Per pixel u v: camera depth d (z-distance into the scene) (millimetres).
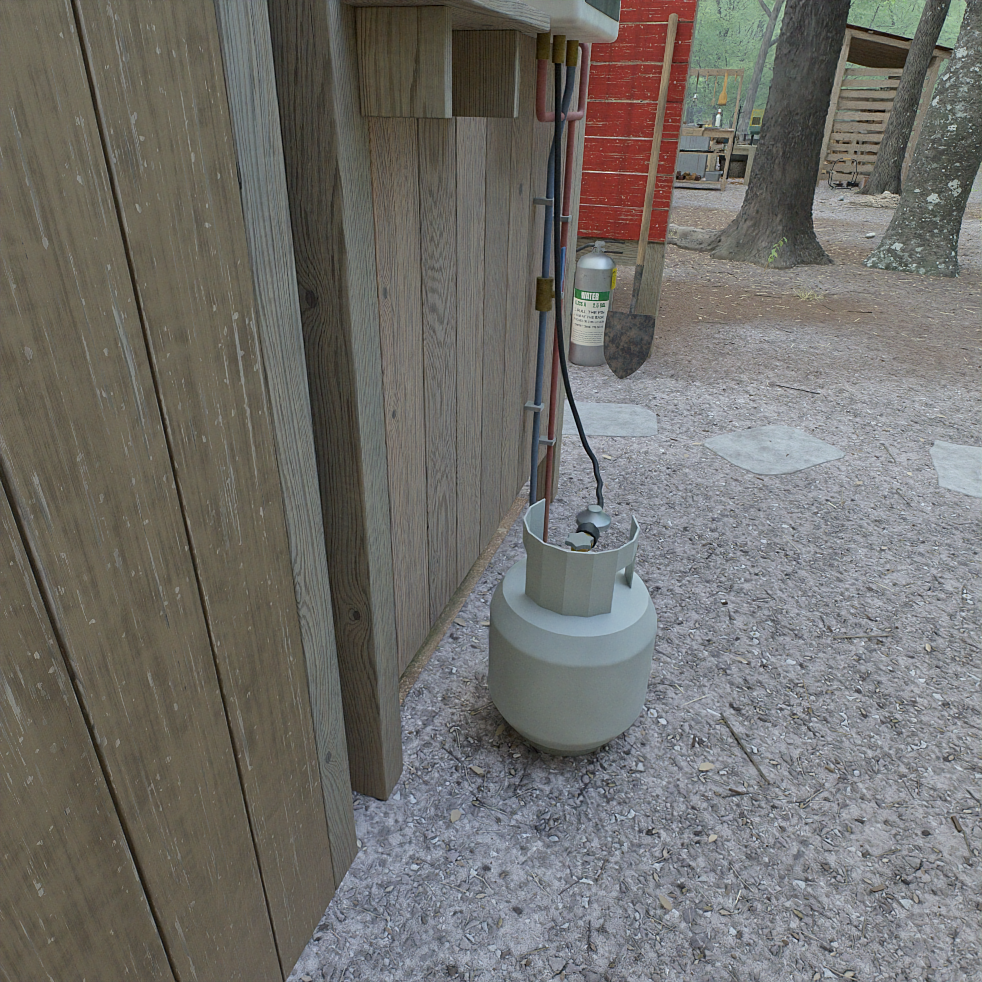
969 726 1413
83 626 531
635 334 3125
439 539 1253
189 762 683
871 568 1900
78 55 448
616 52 2929
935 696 1484
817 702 1462
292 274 703
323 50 703
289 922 950
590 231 3278
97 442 514
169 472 589
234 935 820
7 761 489
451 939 1031
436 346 1086
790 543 2002
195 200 564
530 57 1265
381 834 1177
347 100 742
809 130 5348
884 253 5636
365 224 821
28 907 528
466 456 1314
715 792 1263
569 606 1164
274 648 793
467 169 1080
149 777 631
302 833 941
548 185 1415
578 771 1297
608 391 3055
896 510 2183
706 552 1952
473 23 842
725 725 1402
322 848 1010
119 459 536
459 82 944
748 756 1335
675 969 1001
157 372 557
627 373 3177
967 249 6583
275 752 836
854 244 6702
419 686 1479
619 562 1140
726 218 8150
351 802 1081
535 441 1690
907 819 1223
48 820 532
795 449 2556
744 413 2864
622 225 3220
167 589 611
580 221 3273
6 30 404
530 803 1235
